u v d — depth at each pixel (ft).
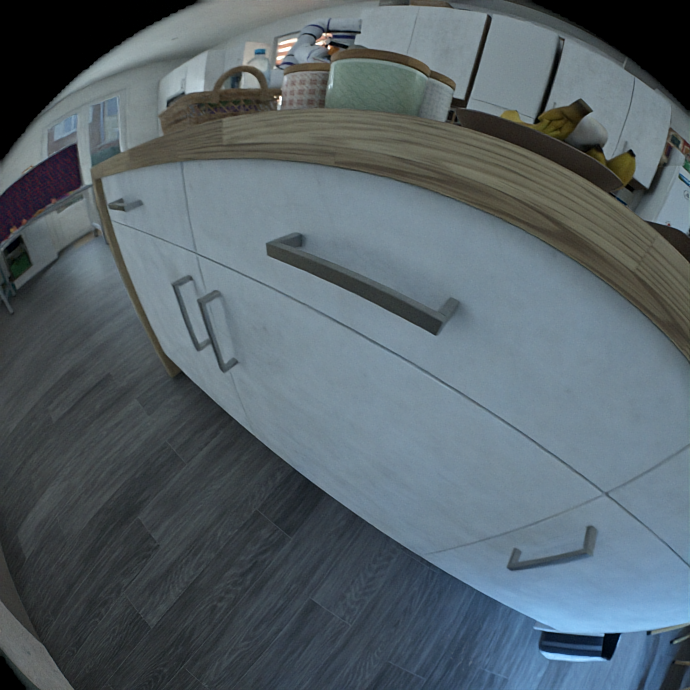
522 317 0.509
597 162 0.255
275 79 1.652
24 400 2.458
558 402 0.578
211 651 1.679
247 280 0.970
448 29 1.627
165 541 2.185
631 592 0.797
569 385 0.532
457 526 1.348
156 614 1.729
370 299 0.576
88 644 1.182
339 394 1.140
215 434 2.988
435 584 2.418
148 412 2.961
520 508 0.934
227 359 1.659
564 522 0.826
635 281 0.270
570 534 0.845
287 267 0.805
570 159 0.293
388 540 2.638
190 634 1.722
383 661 1.907
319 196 0.565
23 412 2.347
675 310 0.240
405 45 2.394
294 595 2.182
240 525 2.472
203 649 1.669
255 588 2.148
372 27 2.059
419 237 0.521
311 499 2.768
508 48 1.522
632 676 1.406
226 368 1.509
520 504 0.919
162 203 0.913
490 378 0.664
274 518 2.583
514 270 0.454
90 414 2.729
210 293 1.134
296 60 1.545
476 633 2.124
